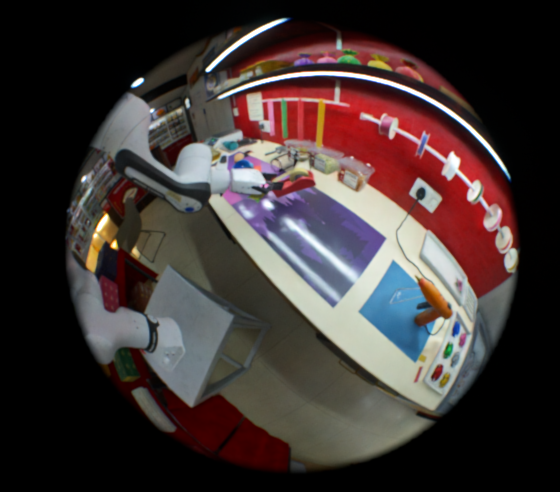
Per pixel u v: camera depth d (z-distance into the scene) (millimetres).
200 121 1666
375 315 322
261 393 738
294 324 1088
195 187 228
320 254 422
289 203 534
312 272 394
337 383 781
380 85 192
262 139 965
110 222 1321
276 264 410
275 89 510
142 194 1801
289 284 380
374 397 626
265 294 1223
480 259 222
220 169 344
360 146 507
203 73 334
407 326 290
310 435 428
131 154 80
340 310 339
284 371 867
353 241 445
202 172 245
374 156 490
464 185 208
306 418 578
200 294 409
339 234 459
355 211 518
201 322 360
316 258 416
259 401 687
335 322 324
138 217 1045
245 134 1067
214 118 1264
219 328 356
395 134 341
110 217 1222
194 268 1340
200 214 1761
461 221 285
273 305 1173
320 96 421
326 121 524
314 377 831
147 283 1044
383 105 278
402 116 258
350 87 296
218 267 1353
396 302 308
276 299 1201
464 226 278
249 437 294
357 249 429
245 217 502
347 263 406
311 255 421
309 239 449
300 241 446
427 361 205
